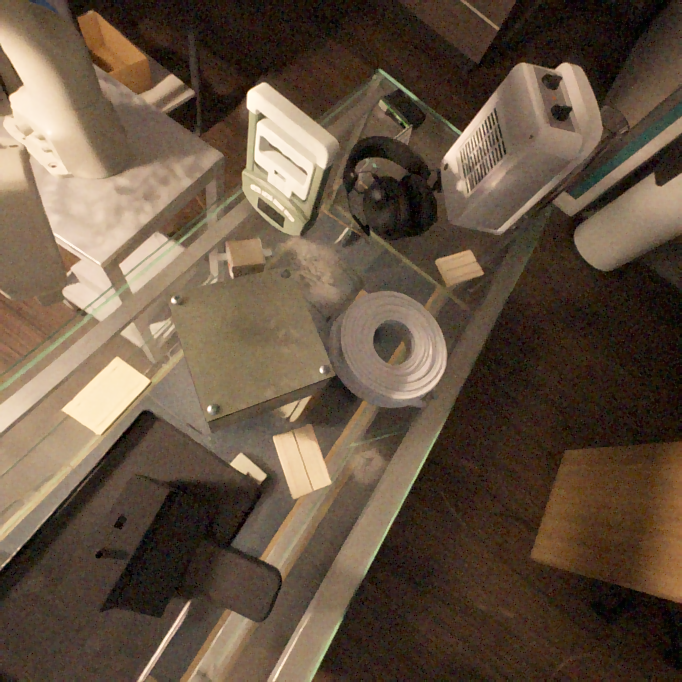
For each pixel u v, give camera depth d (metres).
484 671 1.335
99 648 0.377
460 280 0.666
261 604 0.386
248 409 0.414
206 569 0.391
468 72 2.579
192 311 0.416
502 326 1.903
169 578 0.373
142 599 0.358
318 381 0.429
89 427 0.434
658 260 2.448
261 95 0.442
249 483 0.464
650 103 1.947
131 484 0.360
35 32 0.532
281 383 0.416
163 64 1.894
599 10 3.489
